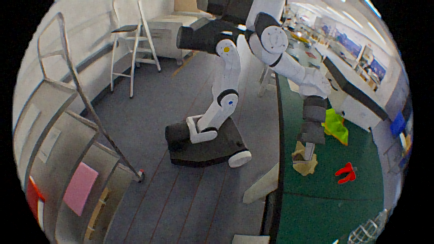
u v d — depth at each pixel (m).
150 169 1.178
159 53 2.131
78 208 0.468
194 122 1.216
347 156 0.506
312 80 0.384
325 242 0.267
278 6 0.292
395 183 1.035
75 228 0.389
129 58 1.933
